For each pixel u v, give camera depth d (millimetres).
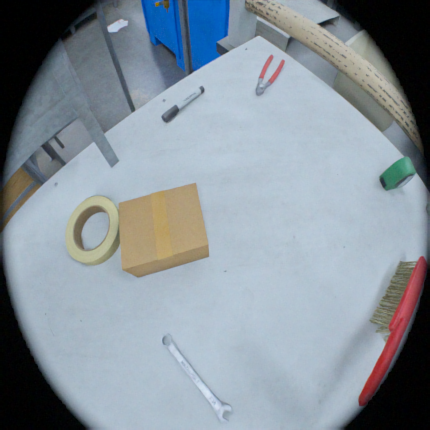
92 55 2245
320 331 318
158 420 272
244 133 464
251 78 536
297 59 771
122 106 1882
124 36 2377
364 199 407
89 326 317
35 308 322
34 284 337
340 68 536
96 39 2397
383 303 331
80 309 326
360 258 362
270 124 475
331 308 331
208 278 349
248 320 326
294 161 438
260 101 503
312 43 558
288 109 495
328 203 402
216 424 272
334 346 309
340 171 431
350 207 400
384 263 358
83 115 311
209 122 475
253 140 457
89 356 300
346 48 500
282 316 328
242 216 391
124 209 317
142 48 2248
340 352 306
